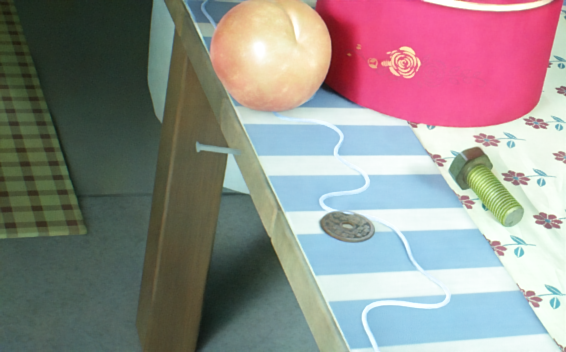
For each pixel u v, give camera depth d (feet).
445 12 3.073
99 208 4.980
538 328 2.567
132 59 6.137
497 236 2.827
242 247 4.992
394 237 2.730
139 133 5.551
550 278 2.730
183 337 4.309
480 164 2.936
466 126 3.239
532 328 2.562
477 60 3.154
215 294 4.686
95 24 6.365
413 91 3.168
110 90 5.819
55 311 4.378
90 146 5.359
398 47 3.124
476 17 3.094
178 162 3.971
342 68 3.224
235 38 2.923
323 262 2.581
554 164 3.191
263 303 4.711
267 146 2.934
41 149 5.208
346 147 3.024
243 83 2.933
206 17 3.463
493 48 3.156
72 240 4.755
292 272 2.622
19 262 4.563
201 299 4.264
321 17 3.275
